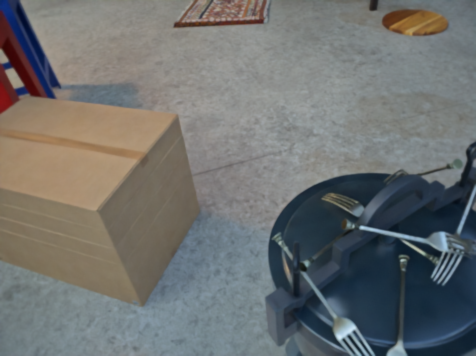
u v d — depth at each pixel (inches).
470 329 16.47
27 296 37.20
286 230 21.20
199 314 34.37
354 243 17.12
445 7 79.67
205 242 40.16
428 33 70.11
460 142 47.97
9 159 32.79
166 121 34.69
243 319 33.67
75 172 30.61
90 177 29.95
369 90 58.35
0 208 32.57
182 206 39.15
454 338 16.26
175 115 35.26
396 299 17.35
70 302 36.34
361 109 54.91
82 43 82.20
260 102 58.47
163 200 35.50
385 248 19.14
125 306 35.56
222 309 34.53
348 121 53.09
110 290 35.33
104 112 36.82
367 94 57.60
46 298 36.87
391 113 53.61
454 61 62.78
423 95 56.22
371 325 16.78
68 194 28.83
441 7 79.81
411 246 19.09
